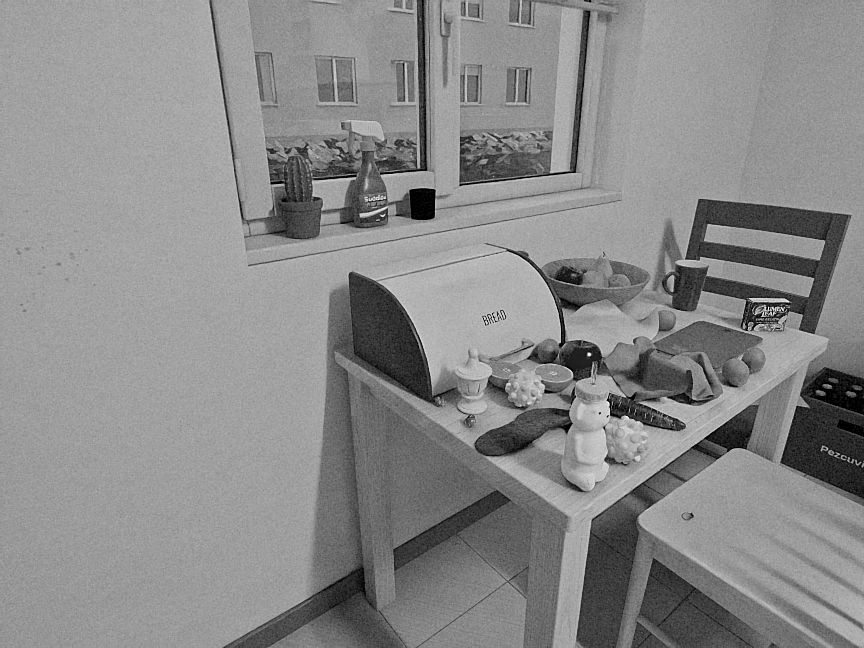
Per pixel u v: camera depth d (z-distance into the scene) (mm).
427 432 976
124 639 1054
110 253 842
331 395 1191
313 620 1348
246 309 1009
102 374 887
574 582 767
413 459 1421
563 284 1297
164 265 896
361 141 1118
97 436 911
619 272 1459
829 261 1456
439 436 868
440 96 1251
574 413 674
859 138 1801
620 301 1297
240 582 1188
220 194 918
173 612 1105
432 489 1507
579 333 1202
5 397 812
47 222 780
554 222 1493
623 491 731
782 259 1554
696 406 901
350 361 1082
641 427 746
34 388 832
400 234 1178
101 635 1022
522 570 1490
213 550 1120
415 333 909
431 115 1266
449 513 1589
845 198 1872
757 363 992
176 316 933
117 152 808
